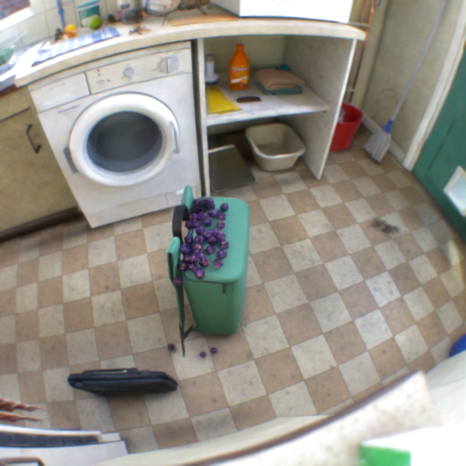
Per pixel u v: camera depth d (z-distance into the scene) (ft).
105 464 1.558
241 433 2.271
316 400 3.163
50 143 3.060
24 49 2.781
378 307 3.913
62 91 2.598
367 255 4.446
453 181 4.617
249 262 4.338
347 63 3.482
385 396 0.650
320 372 3.384
